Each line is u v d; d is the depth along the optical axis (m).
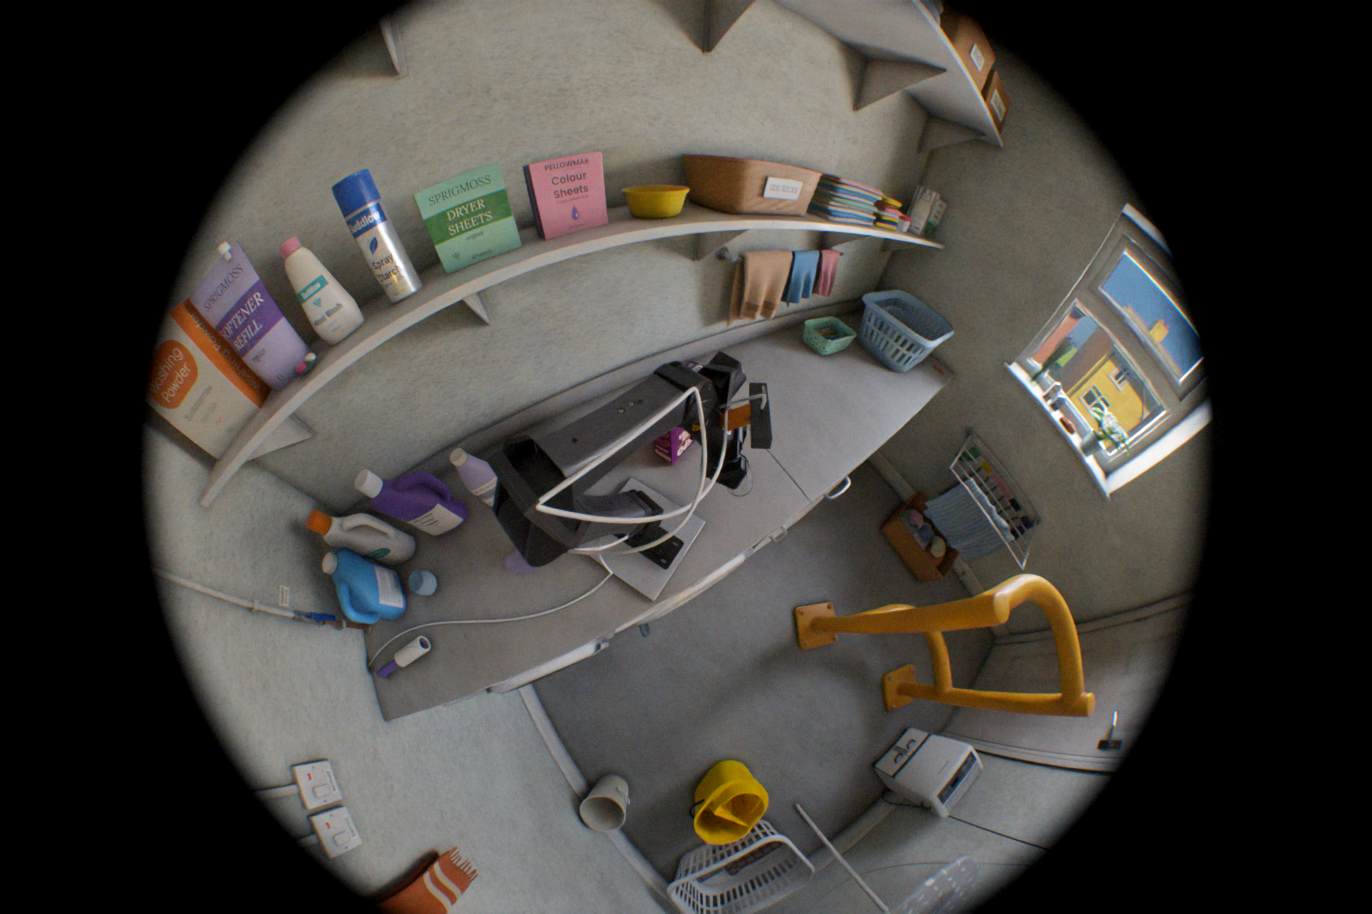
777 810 0.763
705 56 0.222
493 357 0.581
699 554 0.619
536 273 0.491
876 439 0.796
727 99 0.317
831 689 1.102
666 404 0.315
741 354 0.980
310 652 0.252
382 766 0.236
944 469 1.294
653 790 0.852
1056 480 0.664
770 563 1.475
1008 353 0.735
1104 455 0.454
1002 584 0.432
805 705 1.070
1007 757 0.378
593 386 0.820
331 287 0.182
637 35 0.161
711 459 0.489
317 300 0.173
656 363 0.886
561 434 0.269
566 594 0.564
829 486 0.709
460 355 0.523
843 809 0.711
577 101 0.245
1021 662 0.745
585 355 0.736
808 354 1.003
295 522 0.353
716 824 0.681
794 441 0.783
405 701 0.377
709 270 0.711
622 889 0.380
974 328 0.840
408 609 0.500
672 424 0.344
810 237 0.754
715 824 0.681
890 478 1.698
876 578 1.401
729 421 0.441
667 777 0.893
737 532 0.646
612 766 0.914
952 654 1.095
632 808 0.790
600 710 1.069
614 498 0.434
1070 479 0.592
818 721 1.017
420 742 0.384
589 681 1.144
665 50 0.199
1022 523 0.820
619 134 0.329
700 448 0.764
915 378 0.983
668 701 1.108
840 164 0.532
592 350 0.736
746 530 0.648
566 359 0.711
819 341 0.958
